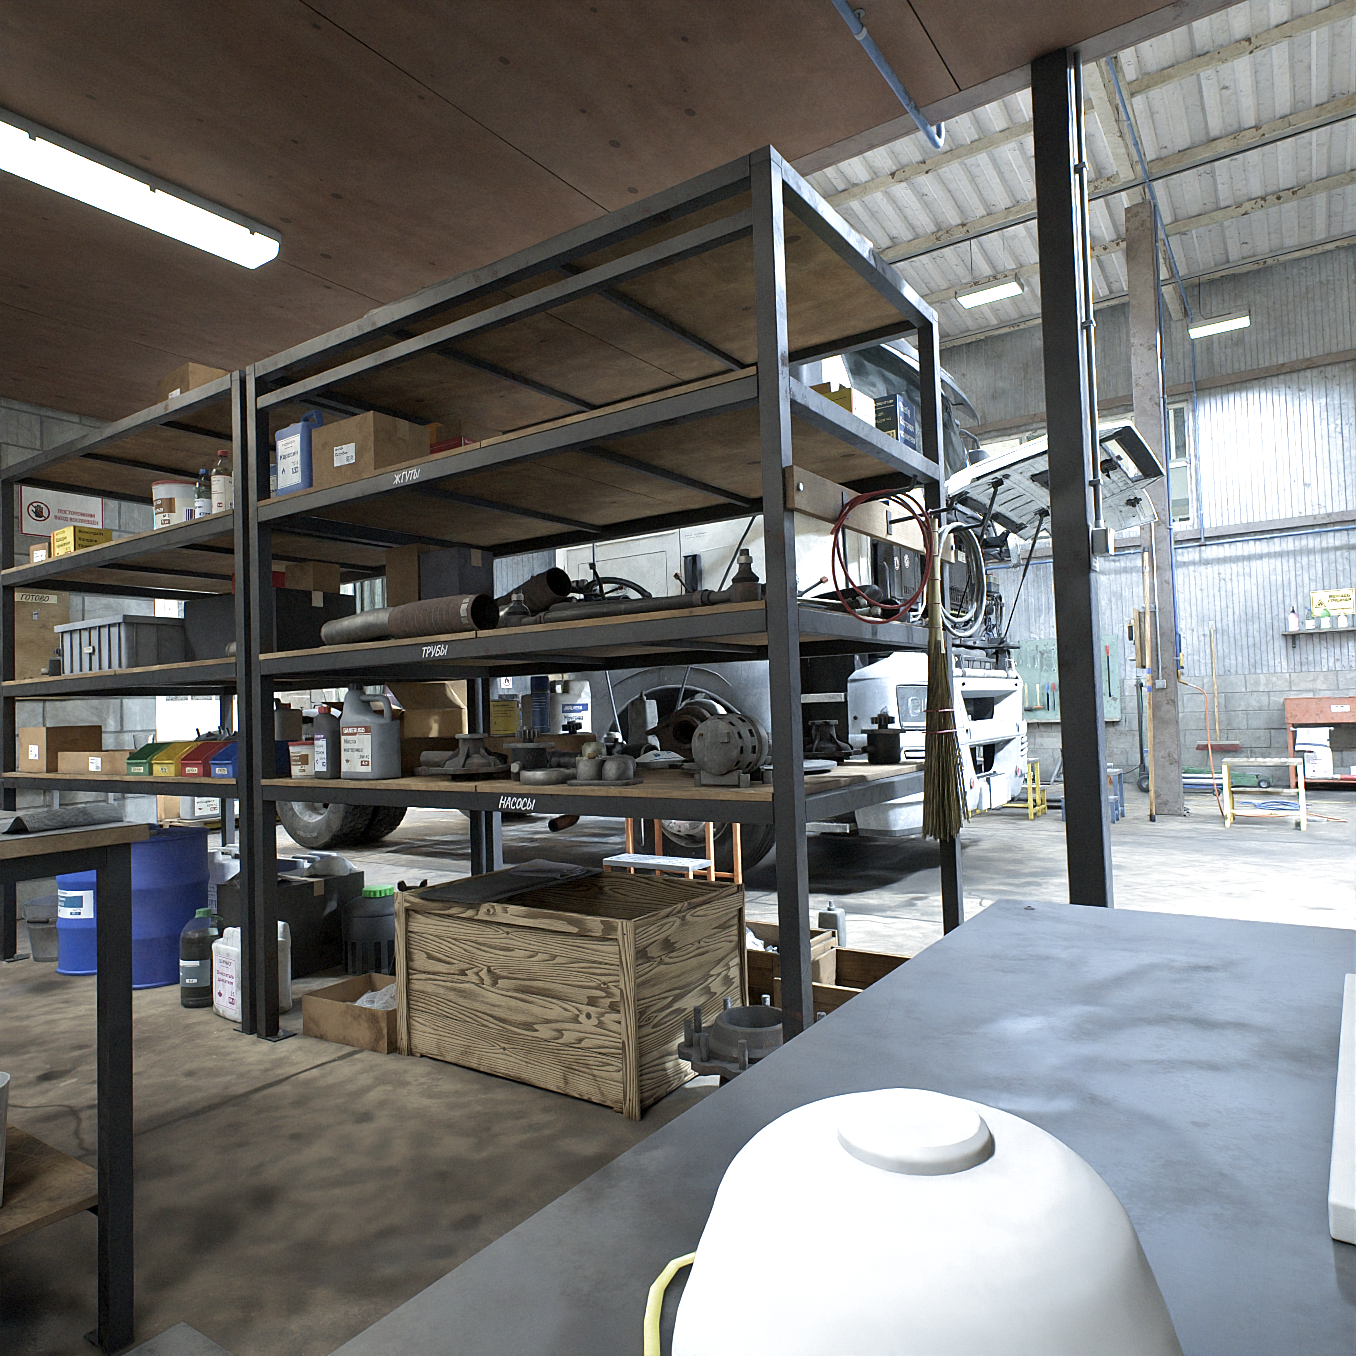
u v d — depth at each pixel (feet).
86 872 12.656
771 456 6.399
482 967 8.618
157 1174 6.935
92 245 11.461
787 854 6.293
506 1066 8.427
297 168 9.994
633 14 7.948
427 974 9.049
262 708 9.920
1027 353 36.951
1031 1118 1.177
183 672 10.806
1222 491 33.082
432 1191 6.535
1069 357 8.462
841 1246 0.624
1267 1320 0.790
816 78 8.831
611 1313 0.824
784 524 6.343
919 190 29.097
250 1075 8.808
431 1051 9.002
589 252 7.533
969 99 9.220
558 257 7.599
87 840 4.921
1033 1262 0.605
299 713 12.803
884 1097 0.768
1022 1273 0.598
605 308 8.824
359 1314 5.224
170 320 13.630
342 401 10.942
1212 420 33.309
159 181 10.083
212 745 11.254
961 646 20.457
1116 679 34.839
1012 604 37.161
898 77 8.859
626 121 9.373
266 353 14.946
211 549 12.041
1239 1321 0.789
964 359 38.380
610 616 7.596
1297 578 31.817
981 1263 0.601
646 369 10.434
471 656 8.074
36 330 13.841
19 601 16.586
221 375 11.911
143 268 12.067
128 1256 5.057
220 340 14.389
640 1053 7.667
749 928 10.869
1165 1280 0.846
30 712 16.687
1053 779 35.196
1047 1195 0.658
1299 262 31.885
